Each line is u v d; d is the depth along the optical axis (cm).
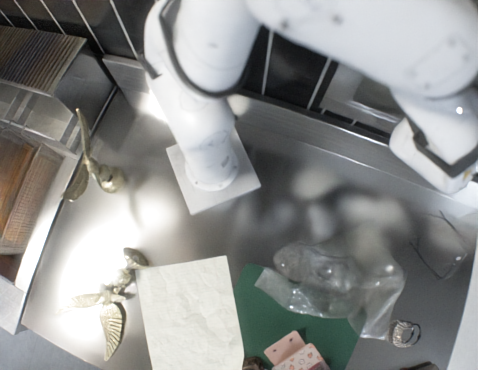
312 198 70.7
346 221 69.4
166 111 42.9
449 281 65.4
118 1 47.1
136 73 67.7
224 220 69.4
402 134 41.2
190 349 61.9
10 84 55.9
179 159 71.6
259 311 64.1
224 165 60.1
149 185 71.3
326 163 72.9
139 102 77.0
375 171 72.5
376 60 18.5
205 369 60.8
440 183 37.2
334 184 71.6
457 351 60.7
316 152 73.6
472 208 70.1
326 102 55.8
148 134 74.6
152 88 44.7
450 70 17.4
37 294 64.2
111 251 67.3
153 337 62.5
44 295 64.2
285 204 70.4
